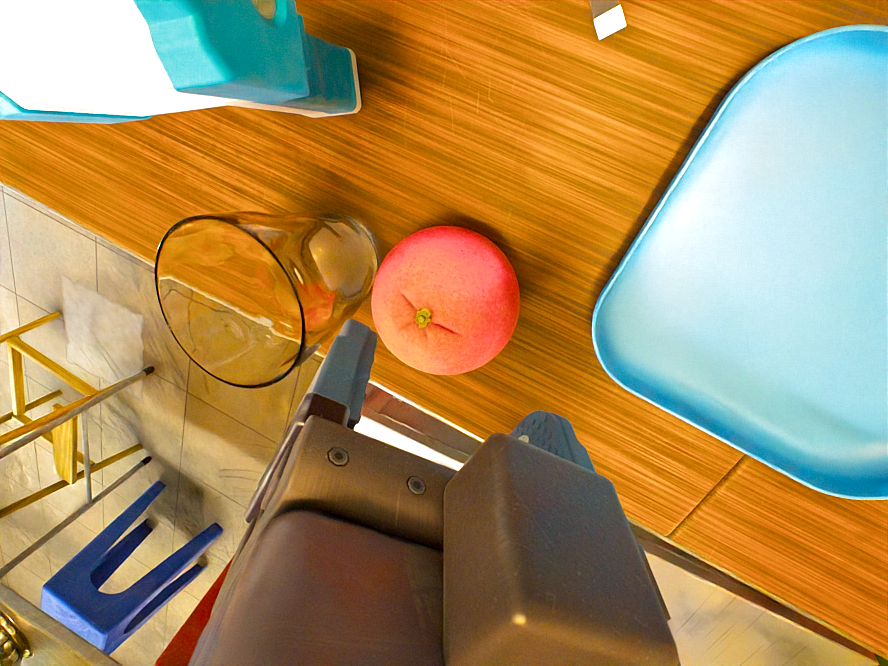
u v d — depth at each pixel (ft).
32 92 0.401
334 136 0.860
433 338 0.665
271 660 0.191
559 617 0.200
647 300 0.784
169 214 1.060
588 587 0.222
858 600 0.872
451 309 0.651
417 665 0.219
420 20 0.740
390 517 0.279
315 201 0.925
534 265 0.830
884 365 0.707
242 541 0.360
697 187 0.698
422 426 1.611
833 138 0.626
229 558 6.193
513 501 0.242
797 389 0.761
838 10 0.582
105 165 1.067
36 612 2.841
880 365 0.709
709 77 0.649
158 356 5.090
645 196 0.731
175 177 1.015
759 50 0.621
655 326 0.796
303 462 0.276
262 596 0.212
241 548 0.351
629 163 0.721
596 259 0.792
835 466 0.774
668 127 0.686
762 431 0.798
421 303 0.654
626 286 0.786
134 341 5.125
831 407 0.754
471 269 0.660
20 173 1.167
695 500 0.903
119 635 5.103
